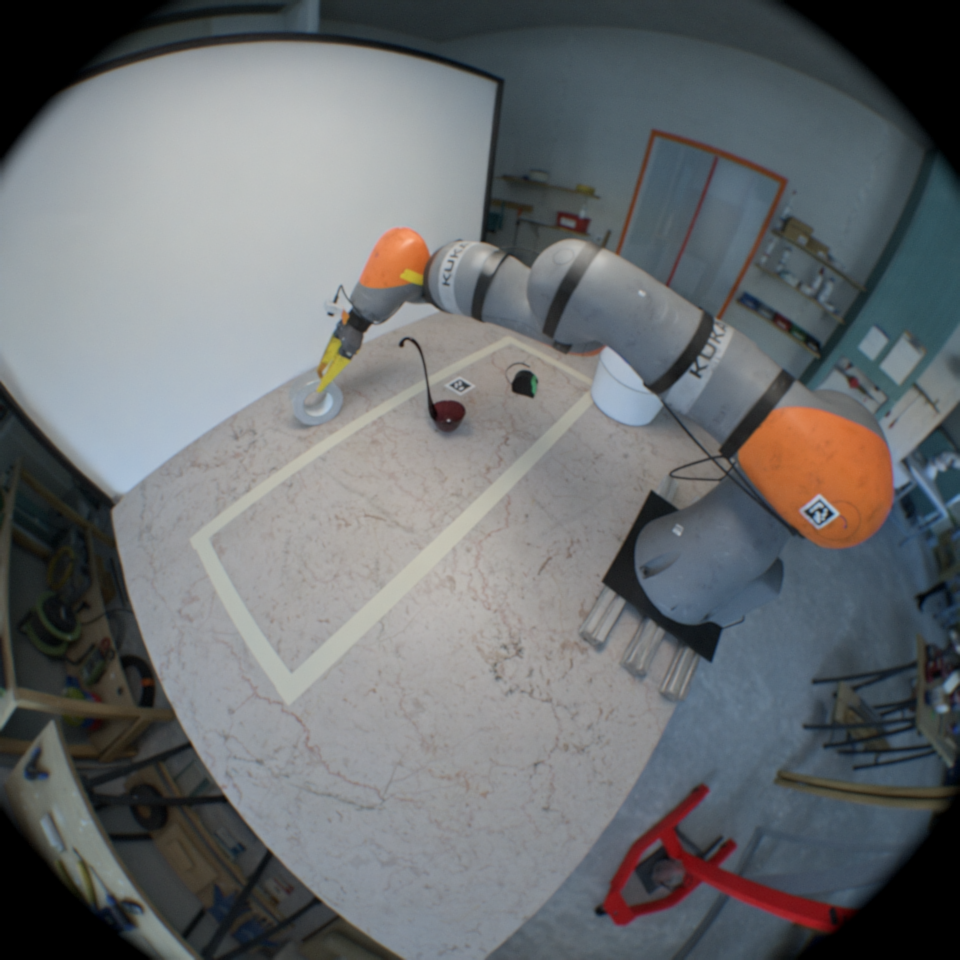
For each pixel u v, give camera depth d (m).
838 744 0.763
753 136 0.842
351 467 0.687
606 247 2.109
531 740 0.403
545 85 1.326
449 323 1.137
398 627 0.498
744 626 1.377
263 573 0.519
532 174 1.872
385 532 0.602
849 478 0.182
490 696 0.443
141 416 0.527
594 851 0.748
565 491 0.701
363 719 0.400
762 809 0.735
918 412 0.945
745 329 1.769
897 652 1.116
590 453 0.782
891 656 1.110
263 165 0.408
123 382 0.450
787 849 0.527
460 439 0.766
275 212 0.512
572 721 0.423
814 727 0.900
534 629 0.516
